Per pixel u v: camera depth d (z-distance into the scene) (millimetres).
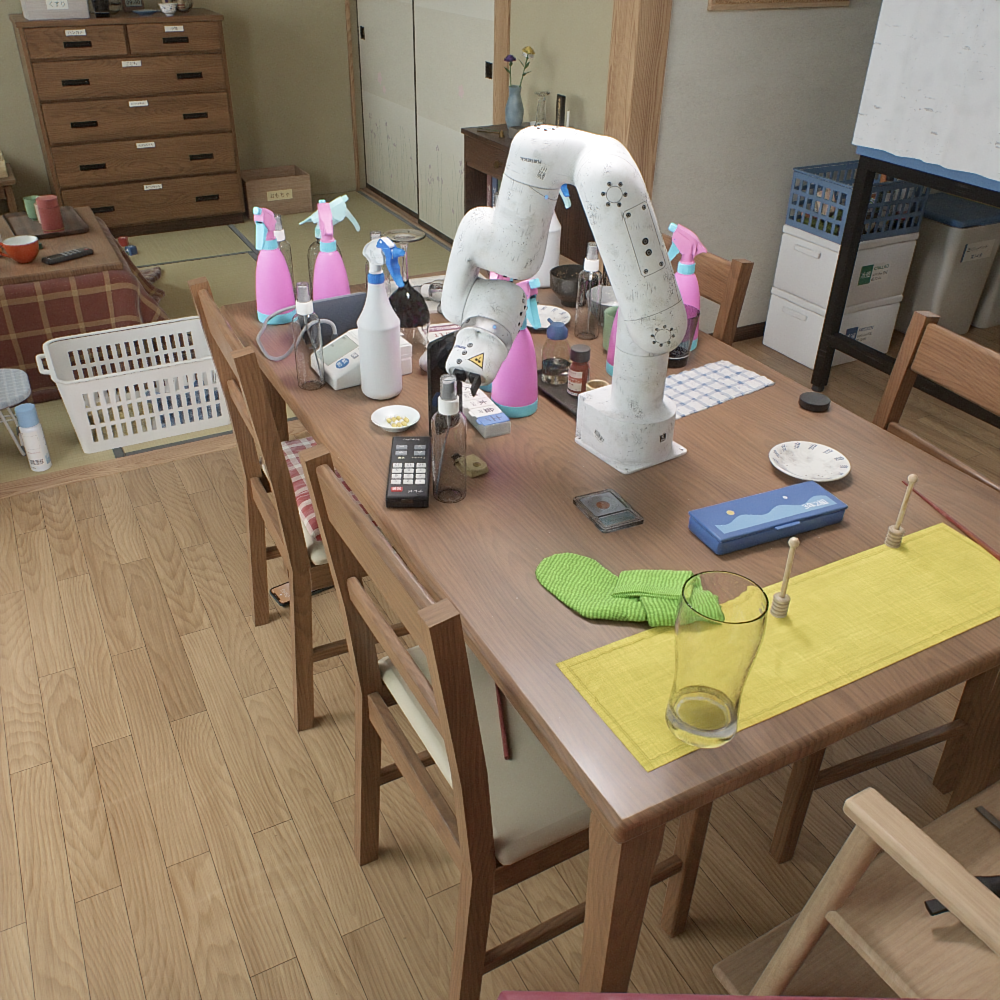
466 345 1284
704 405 1583
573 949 1484
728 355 1771
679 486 1362
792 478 1385
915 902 987
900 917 972
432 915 1532
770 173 3297
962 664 1044
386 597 1065
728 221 3313
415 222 4930
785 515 1247
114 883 1574
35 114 4385
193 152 4601
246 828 1673
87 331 3156
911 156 2661
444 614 904
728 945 1493
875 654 1054
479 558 1203
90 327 3153
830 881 962
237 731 1871
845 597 1142
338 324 1740
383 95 4980
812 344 3373
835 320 3102
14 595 2231
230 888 1569
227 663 2040
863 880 1010
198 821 1684
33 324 3071
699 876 1601
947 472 1406
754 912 1543
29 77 4138
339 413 1546
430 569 1182
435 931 1508
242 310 1939
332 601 2228
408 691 1370
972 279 3562
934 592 1152
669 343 1224
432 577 1169
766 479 1382
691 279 1720
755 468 1409
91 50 4187
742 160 3209
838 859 948
